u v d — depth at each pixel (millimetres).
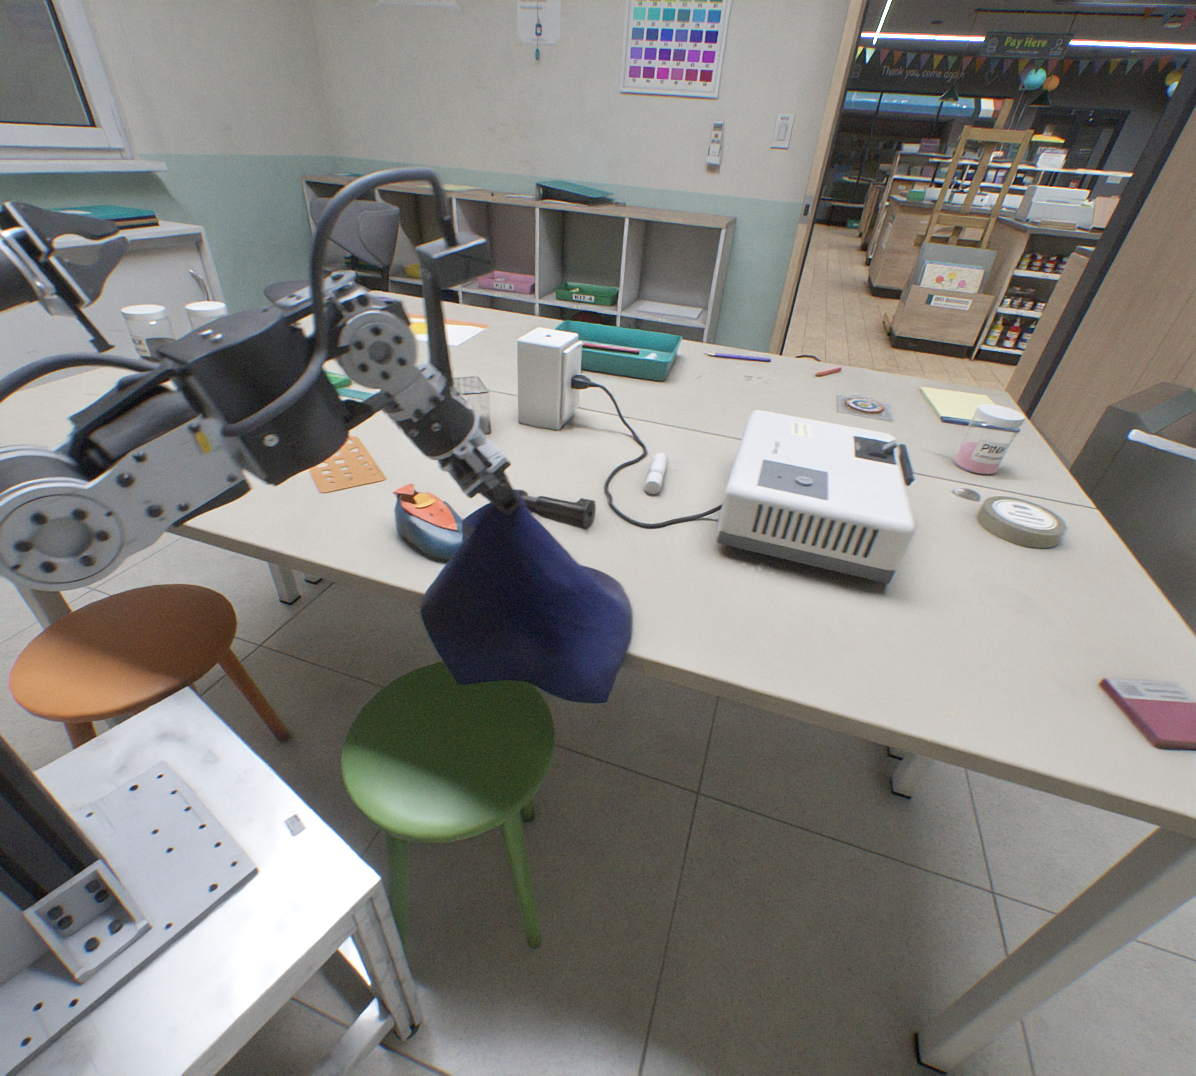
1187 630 687
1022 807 1307
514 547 566
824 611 669
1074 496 959
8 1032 514
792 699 558
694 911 1081
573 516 774
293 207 3010
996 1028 796
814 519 681
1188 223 1963
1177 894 571
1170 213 2067
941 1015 886
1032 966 712
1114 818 1301
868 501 690
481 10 2624
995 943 1072
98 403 333
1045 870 1192
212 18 2420
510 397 1145
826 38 2311
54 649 914
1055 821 1285
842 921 1085
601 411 1120
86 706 834
